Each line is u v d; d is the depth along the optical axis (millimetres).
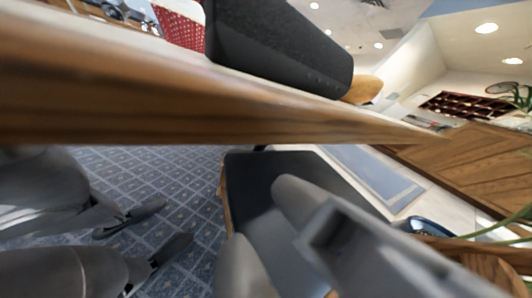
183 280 365
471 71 2509
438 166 1611
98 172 545
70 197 209
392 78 2495
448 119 2779
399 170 1682
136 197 507
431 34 1888
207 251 433
